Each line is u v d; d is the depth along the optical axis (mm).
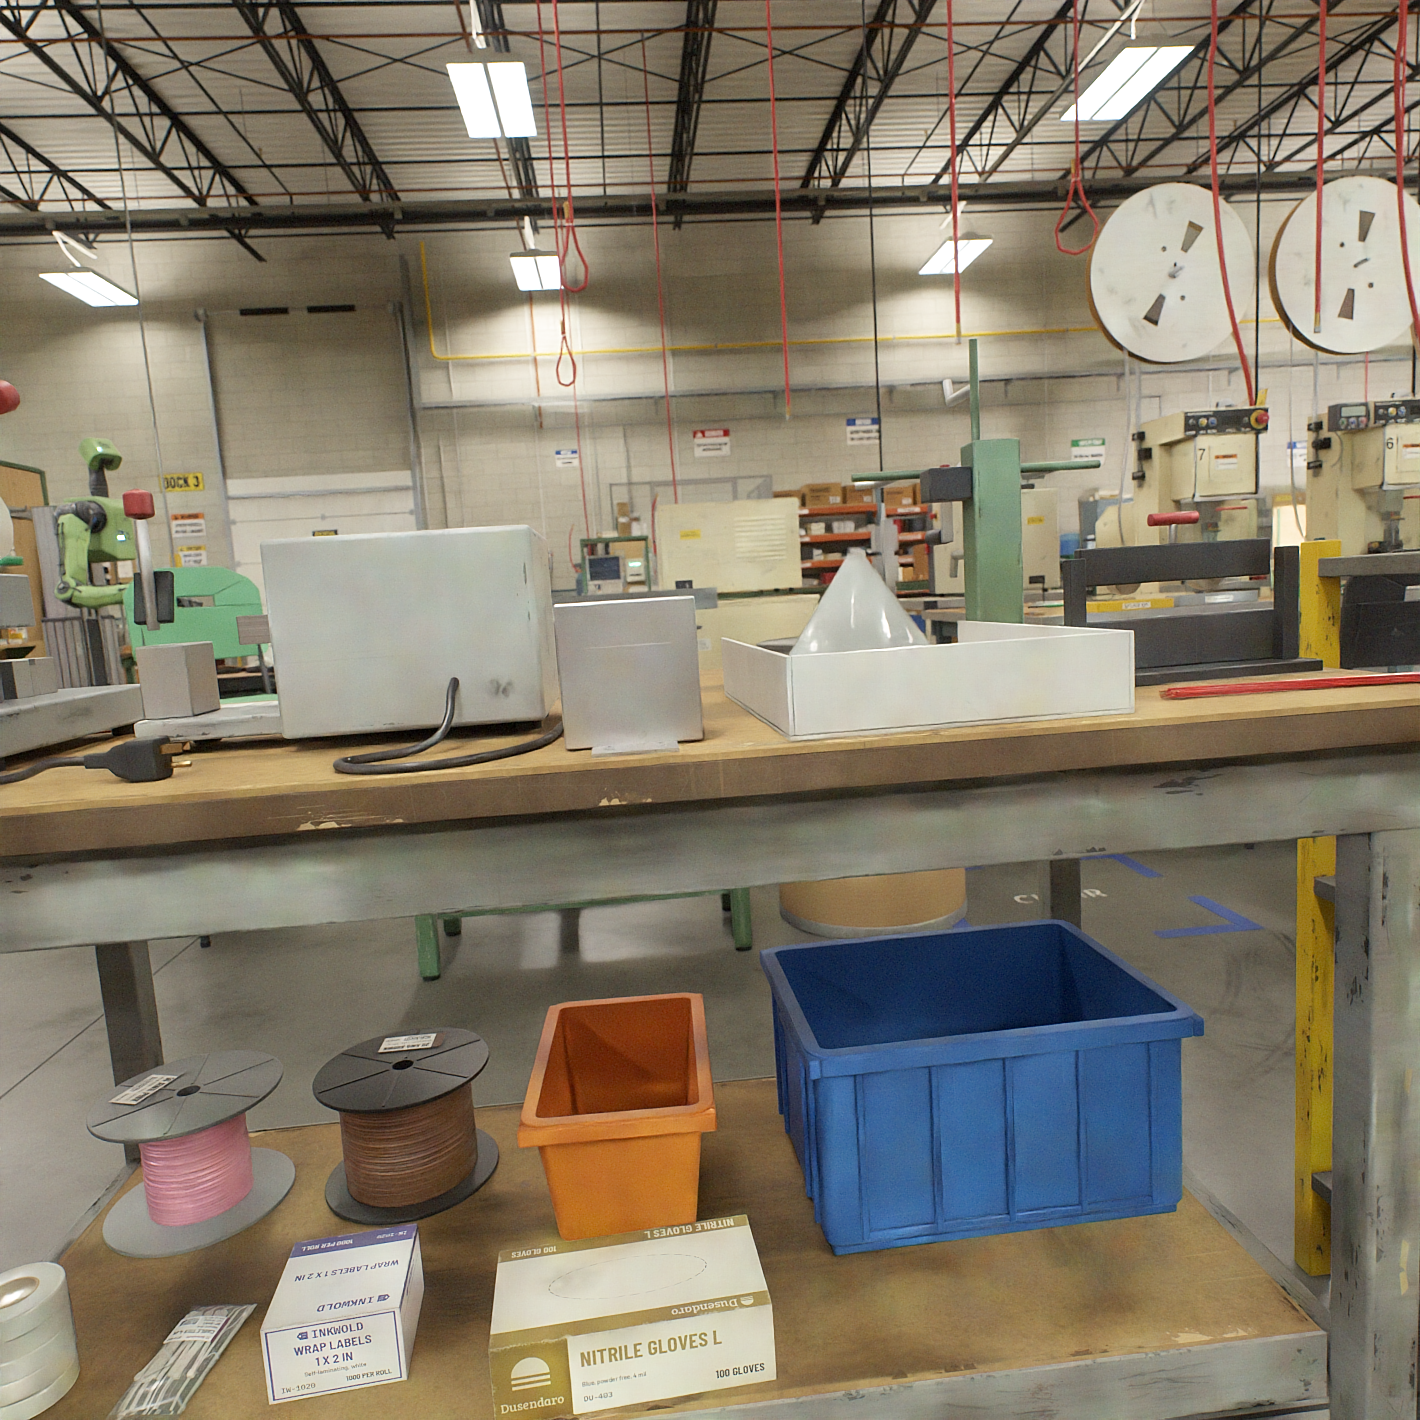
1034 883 2847
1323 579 1131
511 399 12762
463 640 780
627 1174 1004
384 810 641
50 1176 1651
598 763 650
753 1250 890
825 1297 922
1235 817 731
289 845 673
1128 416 3478
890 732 689
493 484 13131
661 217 12919
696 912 2782
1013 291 13427
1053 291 13474
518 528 774
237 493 12792
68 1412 847
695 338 13136
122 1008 1256
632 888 698
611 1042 1257
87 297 11918
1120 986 1098
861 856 710
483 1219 1072
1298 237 3465
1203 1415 1048
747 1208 1061
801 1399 808
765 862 704
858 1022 1233
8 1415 834
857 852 709
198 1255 1044
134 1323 949
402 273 12468
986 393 13559
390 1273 891
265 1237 1066
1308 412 13986
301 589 765
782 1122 1226
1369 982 764
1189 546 883
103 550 3784
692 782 657
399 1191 1095
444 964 2505
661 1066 1260
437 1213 1087
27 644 5430
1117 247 3414
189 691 825
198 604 3459
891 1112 957
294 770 696
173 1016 2288
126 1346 920
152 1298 982
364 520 12971
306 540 761
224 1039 2143
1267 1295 891
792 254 13117
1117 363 13667
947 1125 965
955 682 690
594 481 13241
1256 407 3331
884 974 1229
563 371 13039
